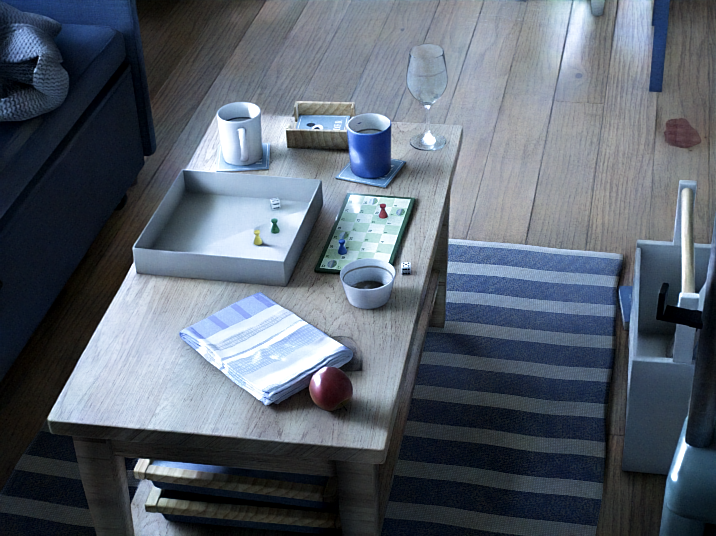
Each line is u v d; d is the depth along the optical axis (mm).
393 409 1983
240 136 2504
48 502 2496
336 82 3856
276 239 2361
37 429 2674
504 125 3609
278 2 4335
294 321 2142
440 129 2667
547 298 2955
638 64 3871
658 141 3506
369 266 2230
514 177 3388
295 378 2014
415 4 4278
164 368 2083
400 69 3907
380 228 2373
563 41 4016
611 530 2388
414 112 3691
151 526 2226
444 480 2502
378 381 2036
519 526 2399
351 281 2226
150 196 3384
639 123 3588
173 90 3857
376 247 2324
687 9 4164
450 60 3943
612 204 3266
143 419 1986
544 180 3370
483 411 2657
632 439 2462
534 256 3084
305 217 2333
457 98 3746
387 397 2005
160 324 2176
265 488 2126
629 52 3937
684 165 3401
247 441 1947
